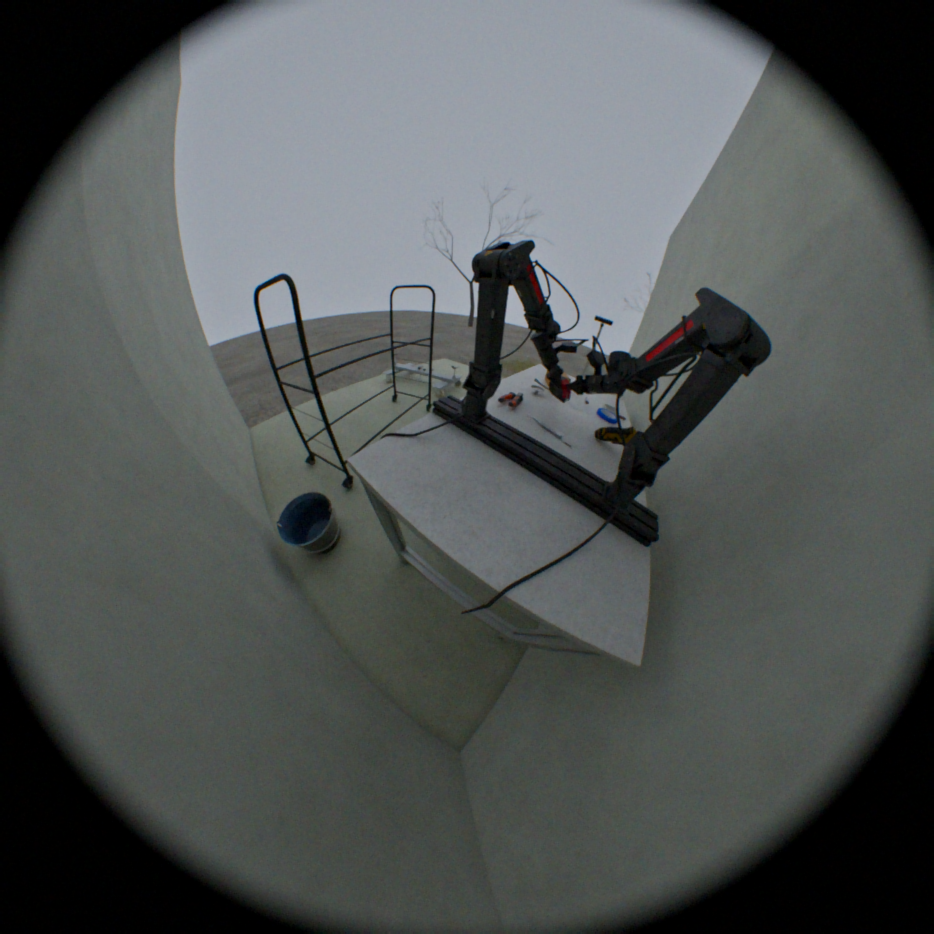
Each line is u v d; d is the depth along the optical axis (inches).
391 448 17.52
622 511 12.63
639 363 11.79
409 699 16.51
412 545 38.67
